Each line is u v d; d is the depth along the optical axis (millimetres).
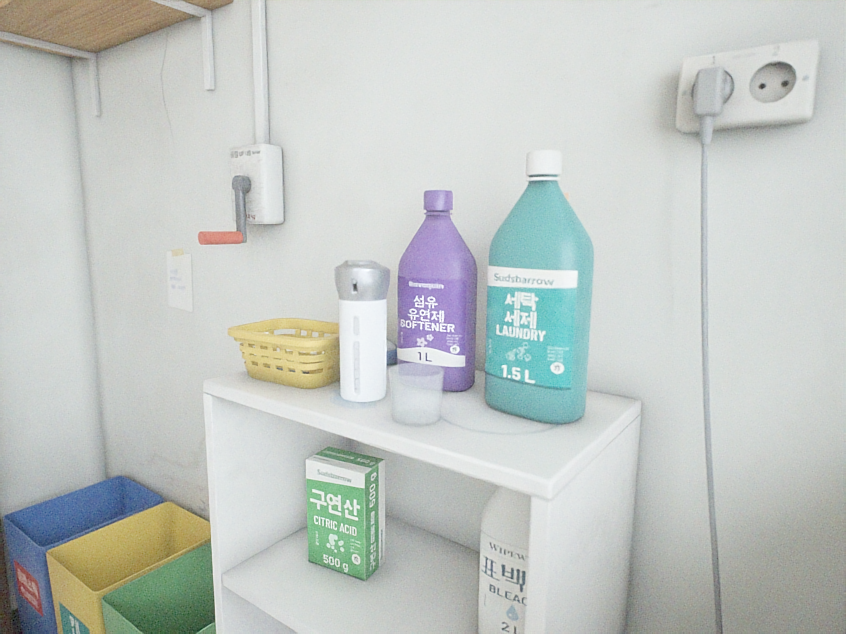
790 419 600
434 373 708
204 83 1108
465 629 685
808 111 528
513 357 610
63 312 1493
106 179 1414
